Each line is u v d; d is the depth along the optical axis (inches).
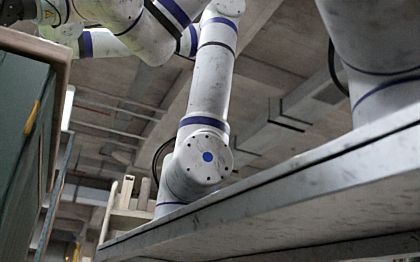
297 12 144.61
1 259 20.68
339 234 26.12
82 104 227.39
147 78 168.69
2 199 16.60
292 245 31.54
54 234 574.57
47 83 20.50
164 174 42.59
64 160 132.62
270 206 16.47
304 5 141.12
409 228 23.07
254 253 37.37
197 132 37.95
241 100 207.31
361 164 12.60
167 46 34.32
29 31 168.34
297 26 151.48
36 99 18.92
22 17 29.74
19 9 28.96
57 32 40.20
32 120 18.23
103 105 191.32
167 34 33.41
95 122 248.81
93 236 457.23
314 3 139.82
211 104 40.81
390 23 14.41
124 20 29.04
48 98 20.70
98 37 47.16
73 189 331.06
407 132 11.35
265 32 156.12
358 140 12.95
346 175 13.05
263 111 216.54
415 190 16.66
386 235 24.91
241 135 208.91
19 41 19.55
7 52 19.26
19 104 18.43
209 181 35.55
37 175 29.14
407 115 11.45
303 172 15.16
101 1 27.80
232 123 233.66
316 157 14.61
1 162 16.97
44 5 29.64
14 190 17.59
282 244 31.52
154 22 32.69
